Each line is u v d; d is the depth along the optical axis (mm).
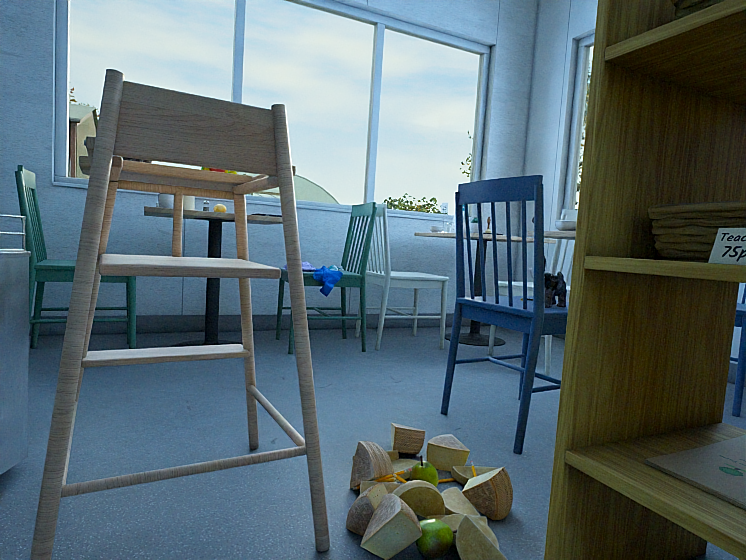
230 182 1194
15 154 2574
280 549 976
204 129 889
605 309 837
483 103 3907
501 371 2541
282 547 983
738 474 758
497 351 3043
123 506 1093
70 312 770
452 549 1011
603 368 850
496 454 1498
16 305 1161
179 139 870
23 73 2554
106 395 1805
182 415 1656
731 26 638
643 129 833
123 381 1983
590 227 802
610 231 823
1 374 1125
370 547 947
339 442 1514
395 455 1359
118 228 2817
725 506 669
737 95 893
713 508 662
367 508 1022
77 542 959
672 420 952
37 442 1384
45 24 2574
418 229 3688
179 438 1470
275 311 3271
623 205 831
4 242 2592
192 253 3006
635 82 813
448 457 1359
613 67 788
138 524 1030
